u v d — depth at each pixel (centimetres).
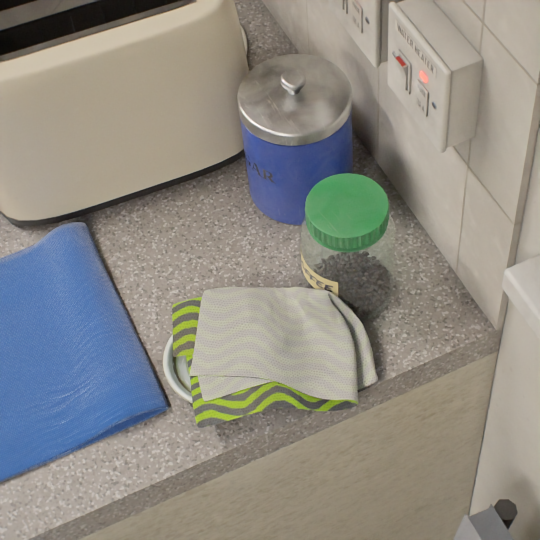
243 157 111.7
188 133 104.5
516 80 76.3
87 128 99.4
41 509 90.8
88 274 101.7
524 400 100.6
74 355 98.1
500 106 80.1
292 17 117.2
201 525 101.3
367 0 87.0
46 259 104.0
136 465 92.6
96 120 99.1
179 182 109.1
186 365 96.8
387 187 108.2
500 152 83.1
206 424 91.6
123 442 93.9
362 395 96.0
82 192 105.2
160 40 95.6
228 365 94.3
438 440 110.4
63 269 102.4
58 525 89.9
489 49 78.2
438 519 127.3
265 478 99.8
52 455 93.2
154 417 95.1
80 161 102.1
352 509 114.0
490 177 86.5
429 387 100.6
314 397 94.0
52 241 104.5
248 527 106.1
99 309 99.7
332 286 94.6
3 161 100.0
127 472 92.3
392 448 107.0
